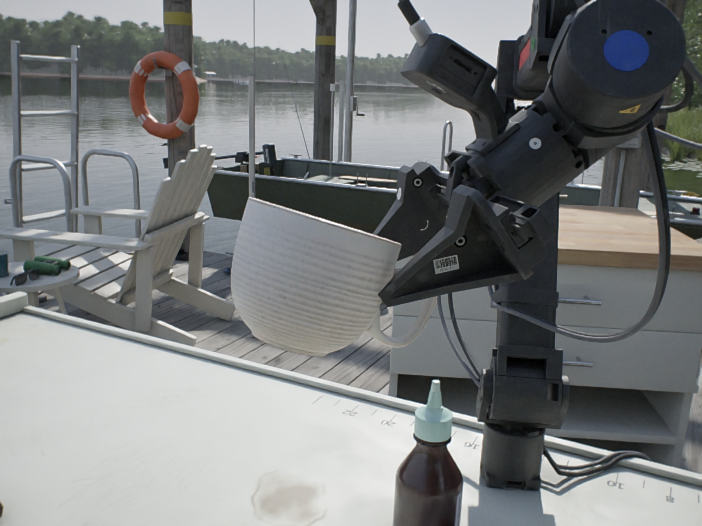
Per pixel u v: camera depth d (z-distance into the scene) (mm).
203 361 953
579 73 361
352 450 738
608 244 1654
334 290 383
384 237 477
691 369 1658
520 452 662
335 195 4969
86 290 3228
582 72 361
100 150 4435
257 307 391
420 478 559
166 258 3547
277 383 893
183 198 3316
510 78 683
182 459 708
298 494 655
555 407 625
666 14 362
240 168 5840
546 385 627
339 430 779
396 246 408
